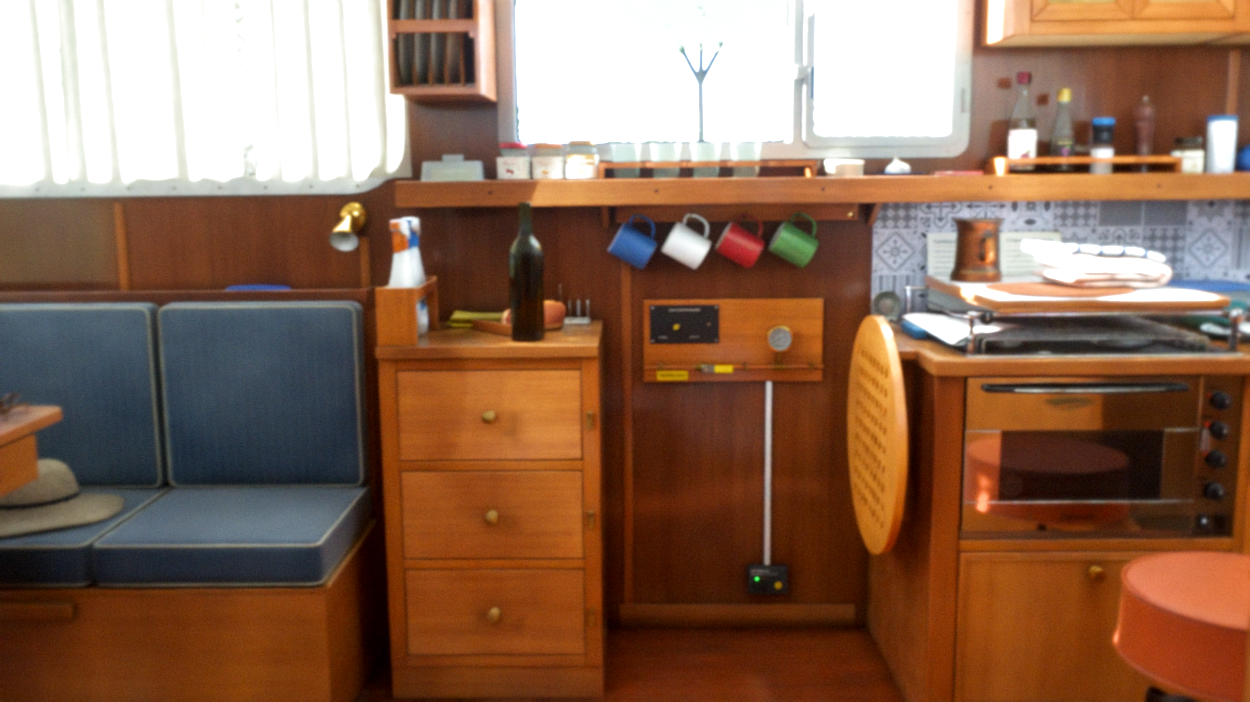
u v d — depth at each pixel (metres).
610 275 2.793
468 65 2.716
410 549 2.492
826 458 2.854
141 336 2.609
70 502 2.441
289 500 2.556
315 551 2.275
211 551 2.275
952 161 2.736
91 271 2.814
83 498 2.496
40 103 2.705
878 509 2.362
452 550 2.491
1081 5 2.446
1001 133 2.724
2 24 2.677
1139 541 2.239
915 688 2.414
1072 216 2.751
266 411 2.628
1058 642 2.274
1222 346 2.292
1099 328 2.356
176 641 2.301
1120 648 1.836
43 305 2.623
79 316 2.603
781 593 2.882
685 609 2.915
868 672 2.654
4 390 2.633
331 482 2.656
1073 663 2.280
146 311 2.604
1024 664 2.282
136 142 2.757
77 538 2.315
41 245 2.806
